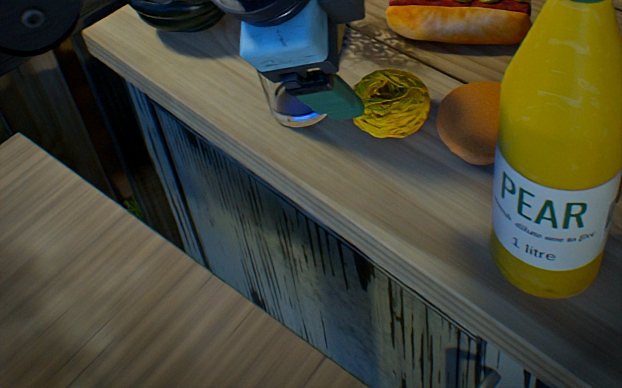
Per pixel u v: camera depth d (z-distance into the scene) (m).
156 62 0.757
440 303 0.532
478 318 0.503
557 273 0.475
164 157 0.924
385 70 0.657
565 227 0.444
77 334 0.537
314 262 0.753
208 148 0.804
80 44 0.893
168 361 0.513
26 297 0.568
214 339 0.524
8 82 0.836
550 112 0.397
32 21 0.299
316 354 0.507
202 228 0.987
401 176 0.600
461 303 0.509
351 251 0.671
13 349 0.533
